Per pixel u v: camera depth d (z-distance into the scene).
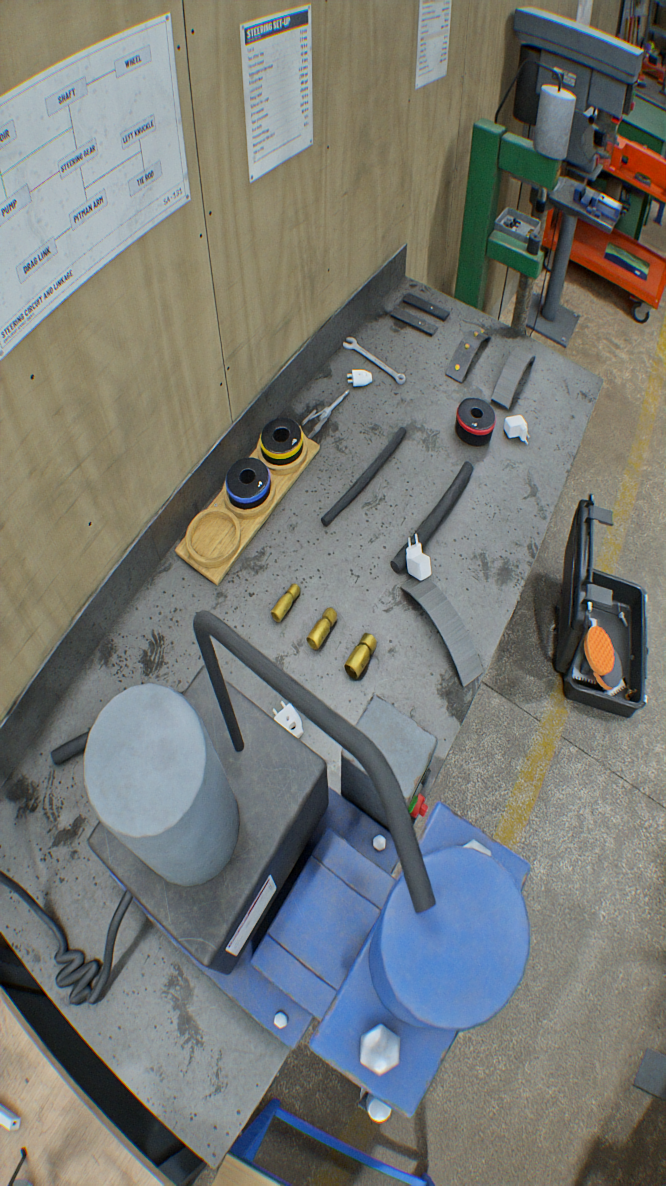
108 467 0.998
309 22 0.892
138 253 0.846
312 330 1.445
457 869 0.396
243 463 1.257
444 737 1.036
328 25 0.942
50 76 0.541
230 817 0.697
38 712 1.006
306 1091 1.443
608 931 1.647
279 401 1.387
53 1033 1.055
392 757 0.842
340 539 1.238
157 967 0.837
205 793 0.580
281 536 1.241
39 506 0.877
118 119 0.677
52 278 0.715
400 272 1.684
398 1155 1.342
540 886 1.736
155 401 1.043
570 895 1.715
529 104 1.820
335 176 1.228
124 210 0.775
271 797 0.782
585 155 2.220
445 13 1.262
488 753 1.958
